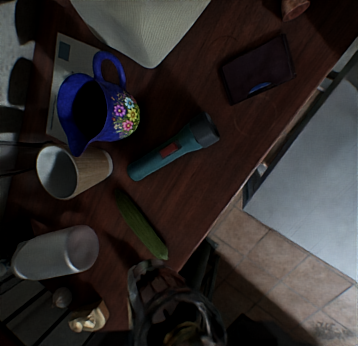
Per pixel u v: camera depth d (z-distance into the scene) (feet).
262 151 1.038
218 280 4.320
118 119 0.953
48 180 1.189
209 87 1.056
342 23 0.829
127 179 1.376
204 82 1.058
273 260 3.796
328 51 0.861
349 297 3.490
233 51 0.980
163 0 0.832
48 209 1.742
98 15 0.912
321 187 1.021
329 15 0.837
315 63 0.884
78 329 1.723
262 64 0.935
